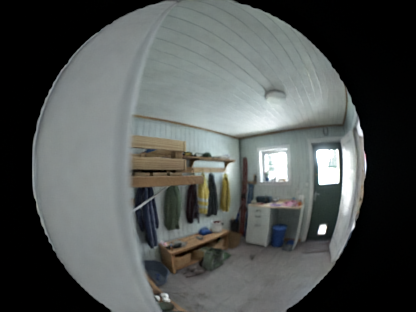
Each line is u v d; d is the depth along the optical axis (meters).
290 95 1.295
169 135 2.327
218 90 1.417
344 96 0.585
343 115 1.103
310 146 2.227
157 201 2.131
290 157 2.598
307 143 2.288
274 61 0.792
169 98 1.569
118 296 0.061
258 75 1.059
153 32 0.110
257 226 2.630
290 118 1.996
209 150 2.903
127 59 0.084
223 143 3.193
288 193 2.615
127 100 0.102
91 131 0.072
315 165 2.244
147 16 0.082
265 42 0.589
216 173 2.995
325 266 0.757
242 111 1.960
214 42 0.699
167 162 0.362
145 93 1.384
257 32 0.501
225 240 2.639
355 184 0.749
